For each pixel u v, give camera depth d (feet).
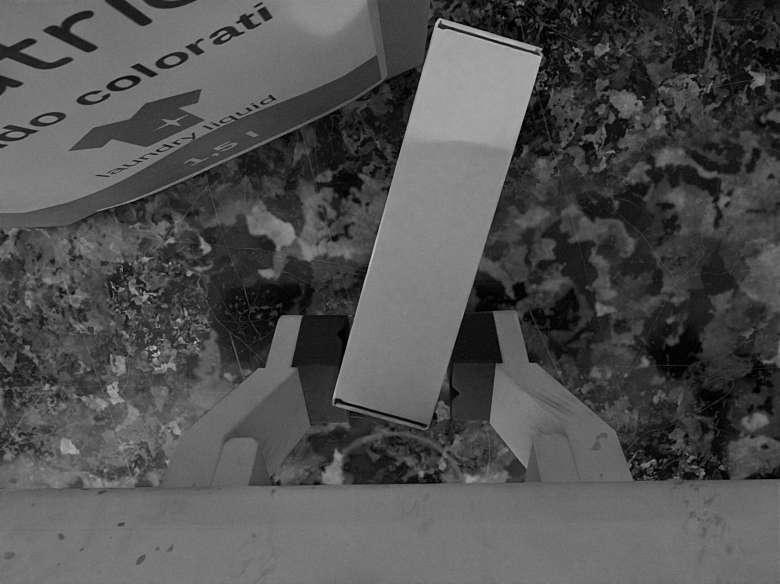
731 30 0.556
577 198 0.583
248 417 0.314
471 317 0.375
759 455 0.623
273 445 0.346
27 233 0.596
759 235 0.586
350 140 0.577
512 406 0.339
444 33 0.278
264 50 0.320
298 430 0.368
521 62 0.279
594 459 0.280
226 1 0.247
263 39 0.304
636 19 0.556
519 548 0.221
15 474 0.638
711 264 0.591
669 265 0.592
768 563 0.213
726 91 0.565
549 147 0.576
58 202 0.451
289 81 0.395
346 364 0.304
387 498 0.242
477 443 0.625
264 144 0.579
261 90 0.387
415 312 0.299
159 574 0.218
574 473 0.274
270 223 0.591
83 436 0.630
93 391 0.622
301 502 0.242
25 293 0.606
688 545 0.219
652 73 0.563
